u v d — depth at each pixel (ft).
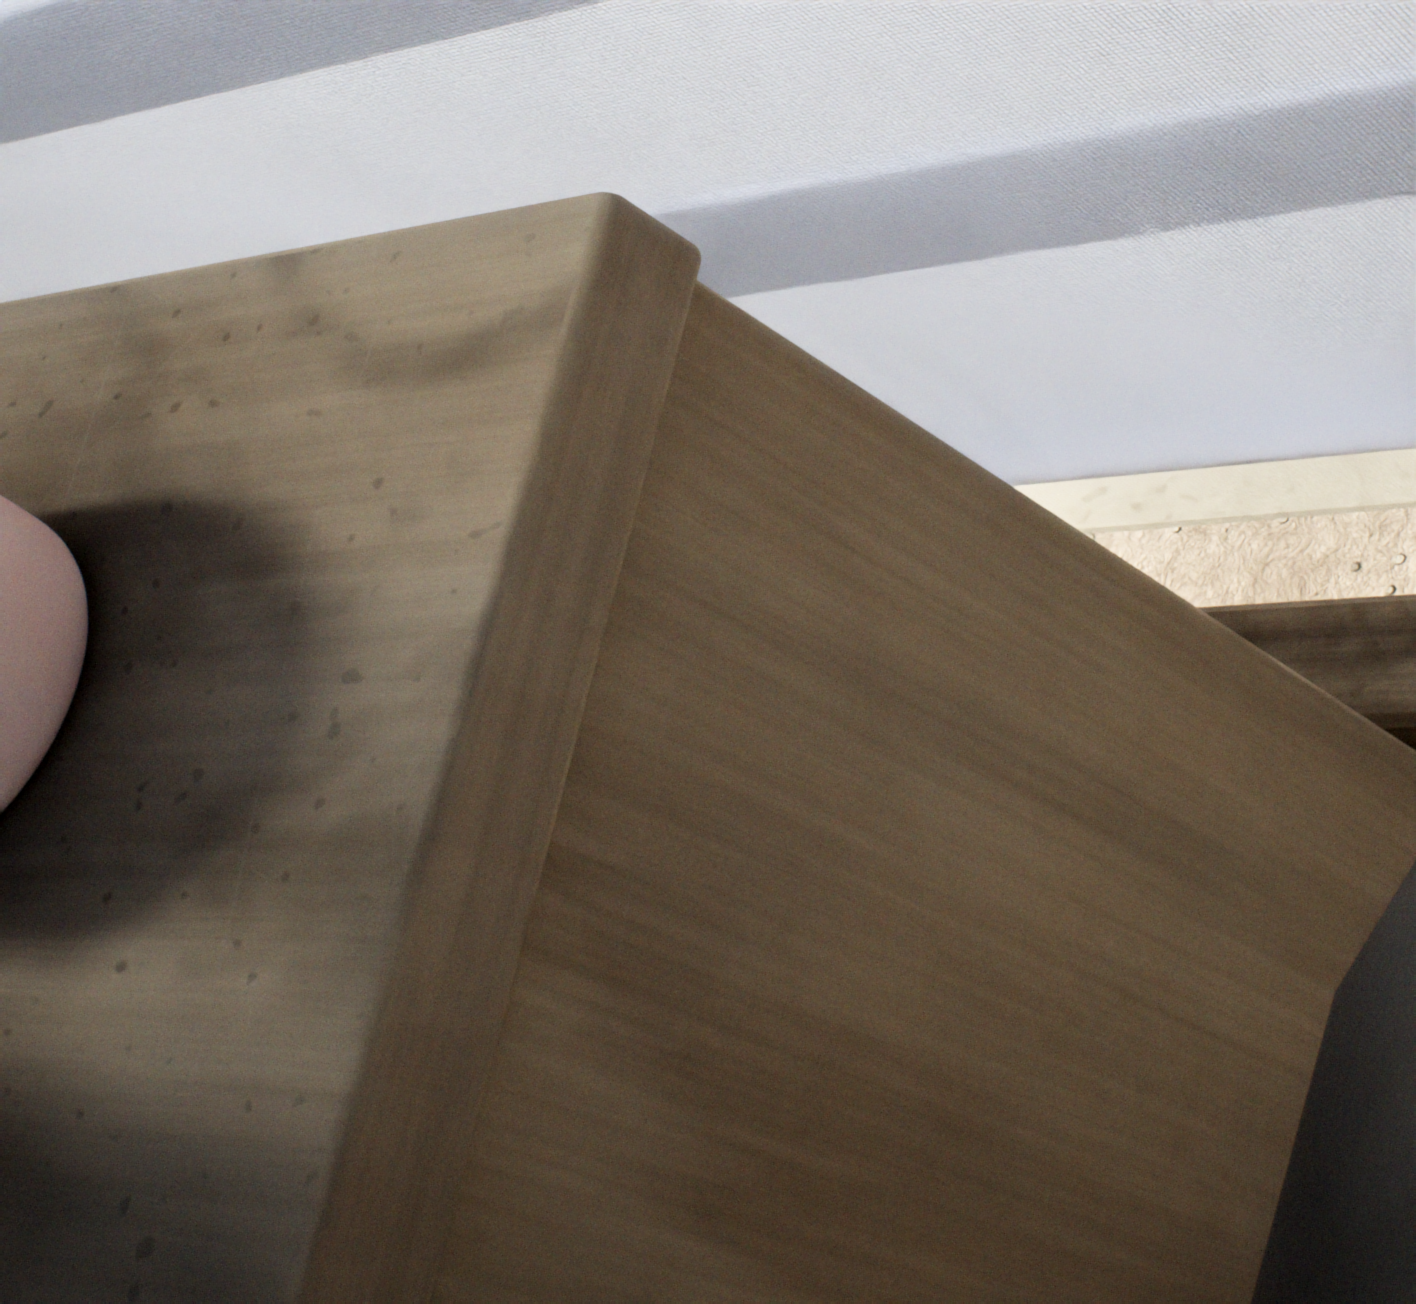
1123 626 1.302
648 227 1.051
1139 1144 1.238
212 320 1.143
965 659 1.198
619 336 1.027
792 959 1.074
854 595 1.145
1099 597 1.290
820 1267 1.056
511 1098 0.947
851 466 1.158
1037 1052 1.189
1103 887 1.251
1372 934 0.273
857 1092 1.091
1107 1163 1.216
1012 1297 1.146
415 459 1.019
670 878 1.028
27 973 0.988
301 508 1.042
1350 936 1.419
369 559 1.003
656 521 1.056
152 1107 0.916
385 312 1.078
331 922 0.914
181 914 0.959
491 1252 0.928
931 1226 1.113
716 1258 1.012
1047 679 1.244
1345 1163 0.242
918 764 1.159
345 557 1.012
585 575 0.991
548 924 0.975
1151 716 1.307
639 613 1.040
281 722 0.983
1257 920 1.350
